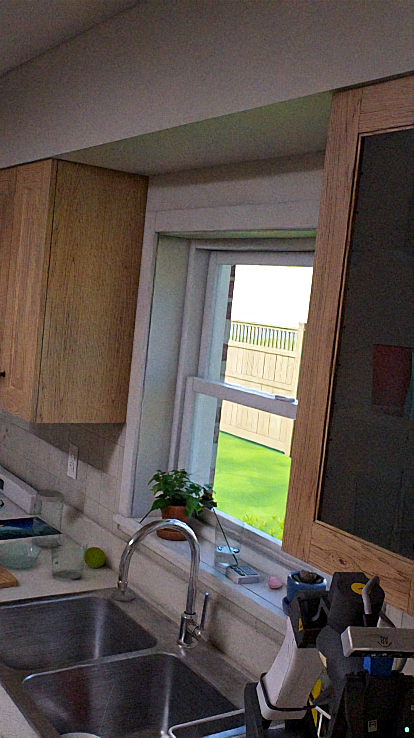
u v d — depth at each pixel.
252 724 1.137
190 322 2.422
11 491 3.112
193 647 1.973
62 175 2.271
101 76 1.977
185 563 2.108
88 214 2.329
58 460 2.888
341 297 1.252
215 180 2.123
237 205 2.008
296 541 1.313
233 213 2.020
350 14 1.240
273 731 1.129
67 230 2.300
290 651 1.070
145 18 1.798
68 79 2.148
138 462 2.416
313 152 1.797
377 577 0.948
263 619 1.881
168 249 2.381
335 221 1.265
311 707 1.132
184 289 2.429
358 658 0.919
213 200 2.127
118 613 2.180
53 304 2.305
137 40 1.826
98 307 2.384
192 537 1.948
